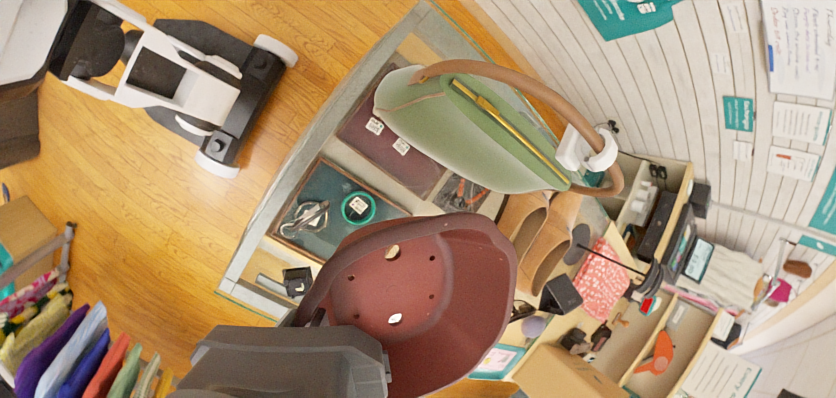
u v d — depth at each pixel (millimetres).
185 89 482
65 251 710
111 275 908
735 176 806
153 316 1028
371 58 378
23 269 359
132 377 515
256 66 885
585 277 655
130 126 887
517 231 493
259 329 134
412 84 273
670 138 1075
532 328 554
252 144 1133
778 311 780
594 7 801
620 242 740
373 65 381
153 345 1033
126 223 934
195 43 824
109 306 904
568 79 1353
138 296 986
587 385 480
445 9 1335
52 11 107
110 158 861
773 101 395
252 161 1146
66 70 194
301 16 1101
